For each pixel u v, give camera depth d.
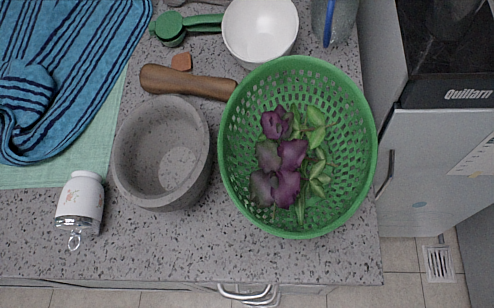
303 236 0.379
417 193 0.804
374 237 0.467
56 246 0.490
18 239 0.498
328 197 0.484
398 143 0.583
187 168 0.497
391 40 0.510
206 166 0.430
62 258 0.483
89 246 0.487
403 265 1.217
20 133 0.537
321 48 0.608
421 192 0.797
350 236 0.470
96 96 0.589
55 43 0.638
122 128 0.442
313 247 0.467
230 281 0.457
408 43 0.438
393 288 1.188
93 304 1.229
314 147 0.457
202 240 0.481
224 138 0.447
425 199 0.841
